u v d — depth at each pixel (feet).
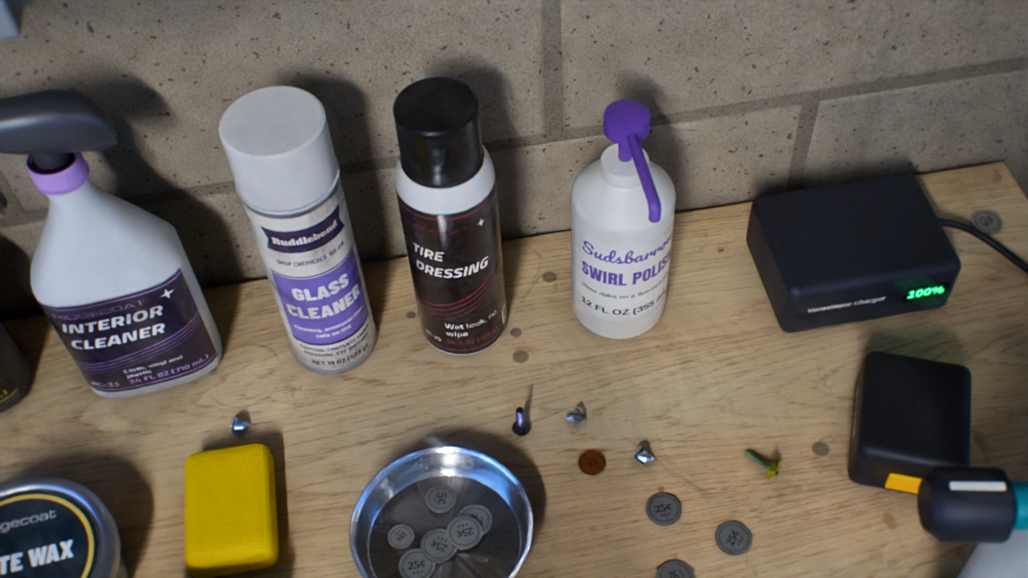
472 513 2.596
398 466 2.615
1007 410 2.739
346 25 2.523
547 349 2.910
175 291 2.631
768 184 3.178
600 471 2.687
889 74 2.922
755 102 2.928
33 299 3.052
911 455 2.506
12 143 2.242
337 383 2.878
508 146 2.905
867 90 2.961
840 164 3.162
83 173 2.372
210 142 2.721
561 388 2.837
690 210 3.210
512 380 2.858
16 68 2.466
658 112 2.890
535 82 2.746
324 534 2.629
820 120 3.012
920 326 2.898
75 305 2.557
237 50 2.526
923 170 3.242
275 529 2.580
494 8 2.554
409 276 3.075
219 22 2.461
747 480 2.661
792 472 2.667
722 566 2.536
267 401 2.856
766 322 2.928
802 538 2.567
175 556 2.614
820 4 2.702
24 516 2.524
